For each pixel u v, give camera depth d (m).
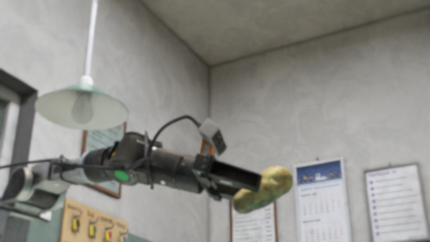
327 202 3.193
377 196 3.073
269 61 3.760
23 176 1.035
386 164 3.129
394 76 3.301
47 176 1.021
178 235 3.176
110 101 1.623
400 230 2.952
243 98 3.747
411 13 3.402
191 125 3.574
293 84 3.605
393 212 3.002
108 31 2.957
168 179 0.885
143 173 0.890
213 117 3.804
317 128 3.410
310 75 3.571
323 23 3.513
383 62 3.368
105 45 2.907
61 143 2.465
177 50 3.606
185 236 3.241
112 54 2.948
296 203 3.270
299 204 3.268
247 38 3.665
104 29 2.928
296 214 3.246
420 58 3.267
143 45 3.244
